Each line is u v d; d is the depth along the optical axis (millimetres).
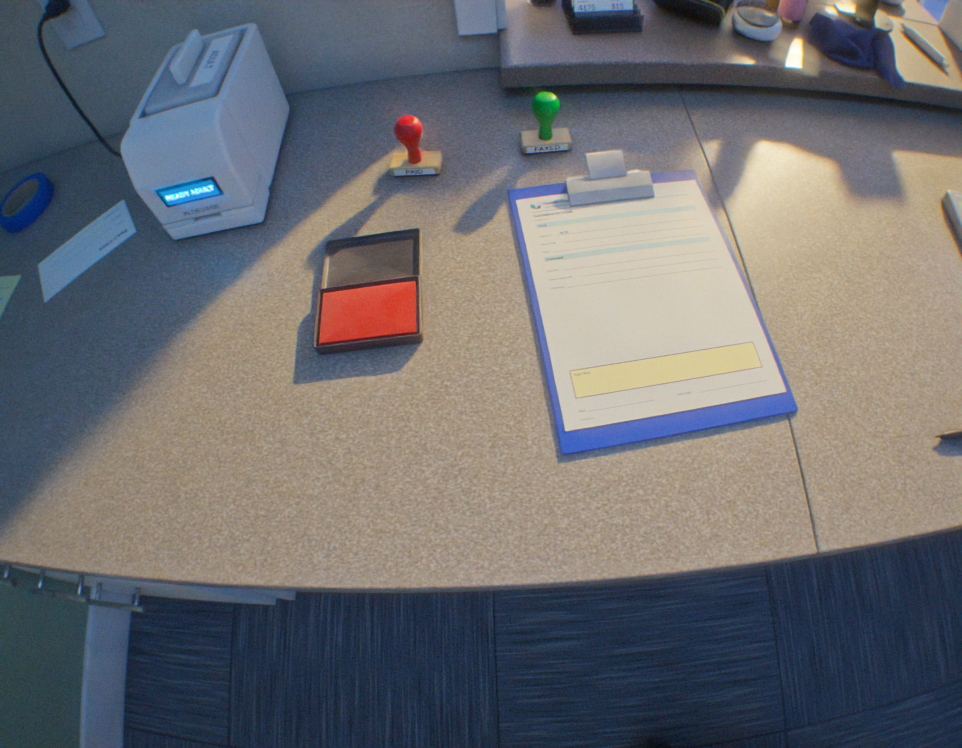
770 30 633
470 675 1037
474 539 445
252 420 506
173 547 452
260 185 613
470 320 542
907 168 620
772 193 601
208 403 518
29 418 524
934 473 437
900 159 628
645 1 716
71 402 529
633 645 1044
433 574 434
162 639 1082
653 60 638
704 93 694
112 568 443
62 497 478
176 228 602
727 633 1038
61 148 766
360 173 651
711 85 702
